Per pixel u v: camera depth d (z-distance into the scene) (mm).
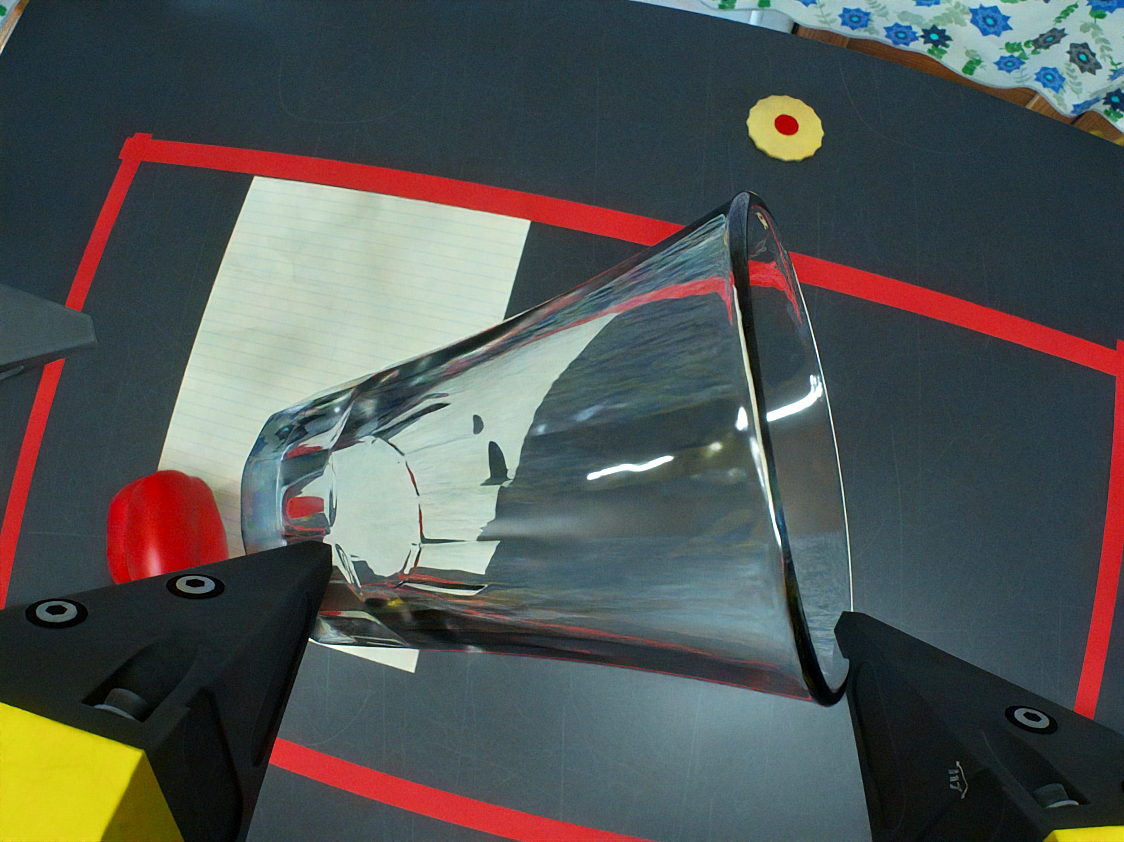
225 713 76
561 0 525
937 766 84
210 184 508
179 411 477
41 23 556
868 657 112
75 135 526
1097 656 424
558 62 514
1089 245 477
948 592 438
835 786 419
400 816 426
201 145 515
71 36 549
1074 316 467
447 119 509
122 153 519
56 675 64
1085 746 79
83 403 482
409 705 438
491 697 438
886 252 480
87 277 500
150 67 534
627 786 425
